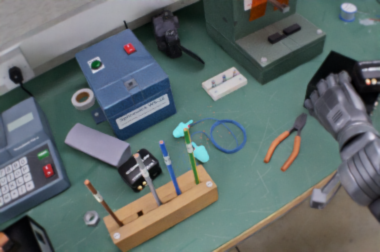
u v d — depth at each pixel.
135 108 0.764
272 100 0.831
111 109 0.729
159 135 0.817
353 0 1.040
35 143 0.786
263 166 0.725
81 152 0.820
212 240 0.643
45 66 1.012
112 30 1.050
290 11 0.906
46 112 0.923
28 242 0.600
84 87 0.960
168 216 0.632
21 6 0.848
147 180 0.563
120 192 0.737
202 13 1.094
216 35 0.962
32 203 0.726
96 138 0.790
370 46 0.898
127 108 0.752
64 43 0.956
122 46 0.838
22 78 0.882
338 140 0.487
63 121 0.892
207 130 0.805
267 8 0.855
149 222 0.622
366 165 0.393
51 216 0.722
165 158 0.545
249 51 0.848
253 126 0.792
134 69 0.779
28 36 0.891
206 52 0.973
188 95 0.881
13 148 0.760
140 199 0.654
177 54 0.959
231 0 0.785
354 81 0.709
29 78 0.921
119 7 0.968
